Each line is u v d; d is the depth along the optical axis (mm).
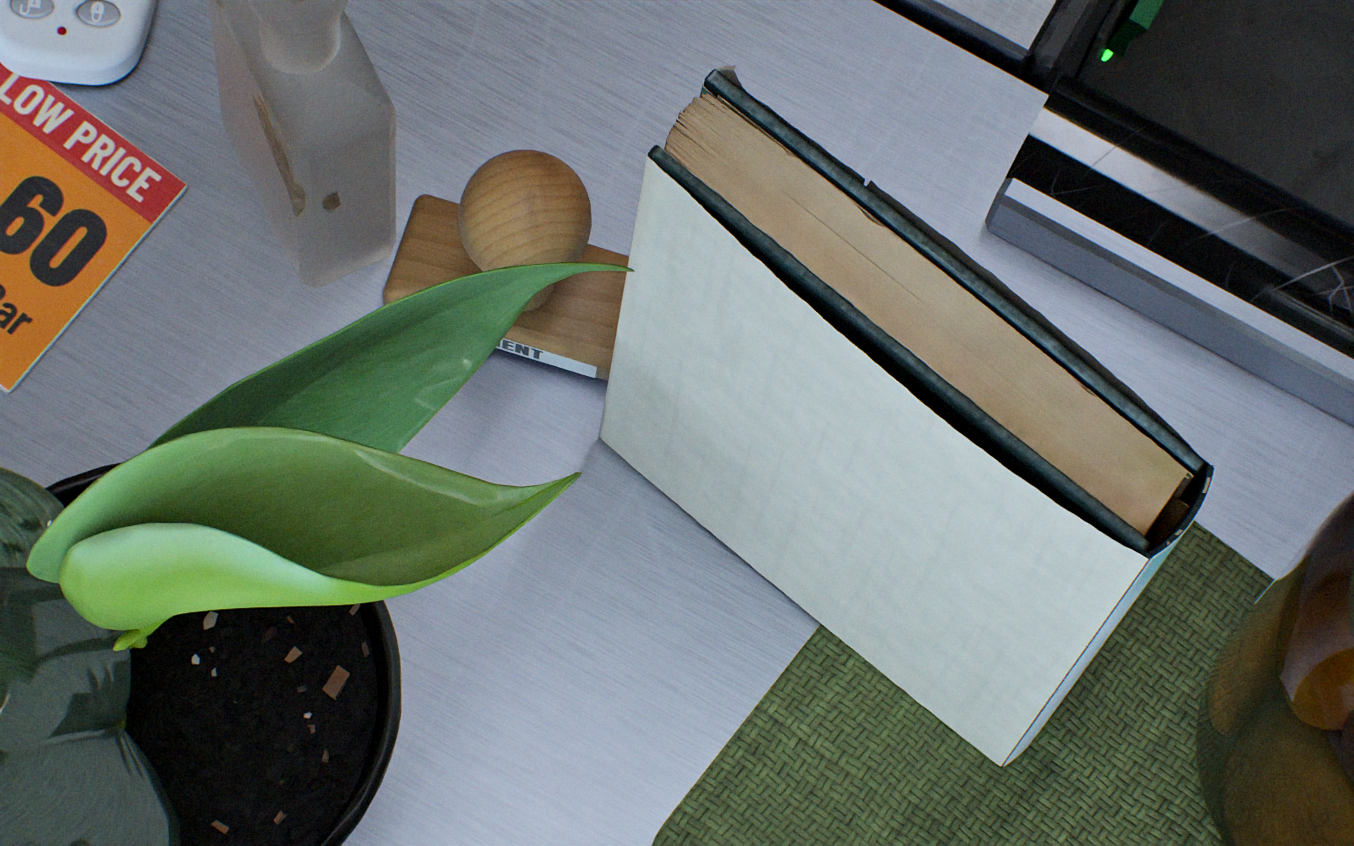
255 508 748
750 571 952
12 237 962
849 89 992
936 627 884
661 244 807
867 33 997
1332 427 974
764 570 945
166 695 846
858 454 821
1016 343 767
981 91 994
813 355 789
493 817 930
